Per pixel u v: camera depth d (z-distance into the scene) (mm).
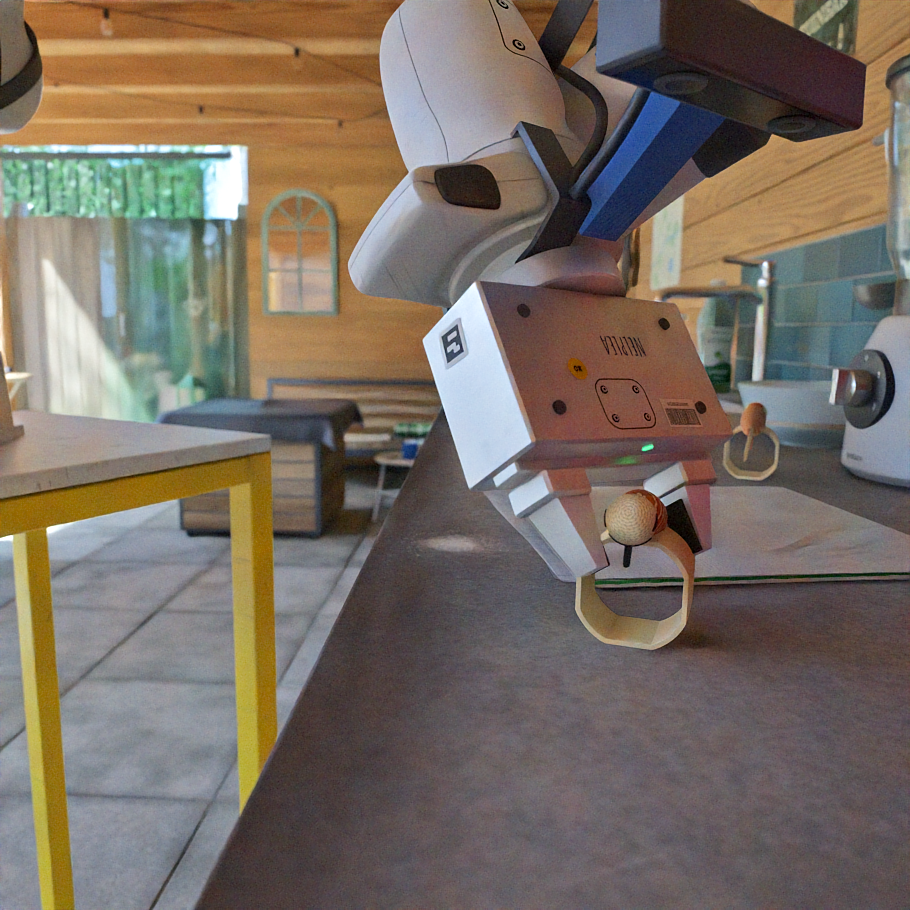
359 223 5745
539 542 495
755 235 1822
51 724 1040
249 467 783
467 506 607
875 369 702
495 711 282
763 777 241
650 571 434
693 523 357
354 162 5682
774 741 263
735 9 267
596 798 230
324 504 4069
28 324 5982
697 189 2321
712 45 262
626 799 229
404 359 5882
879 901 188
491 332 320
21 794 1810
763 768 246
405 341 5862
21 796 1802
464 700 290
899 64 677
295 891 190
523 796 230
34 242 5888
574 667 319
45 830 1052
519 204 343
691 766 247
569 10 426
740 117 312
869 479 719
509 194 344
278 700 2297
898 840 211
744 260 1493
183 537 4048
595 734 266
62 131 5625
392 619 369
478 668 317
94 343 5988
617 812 223
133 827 1700
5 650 2612
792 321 1568
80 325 5970
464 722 273
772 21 280
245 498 791
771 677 312
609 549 477
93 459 644
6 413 742
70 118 4939
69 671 2463
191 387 5539
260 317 5869
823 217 1458
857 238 1299
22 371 6038
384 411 5856
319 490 3991
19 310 5969
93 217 5847
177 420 3894
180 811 1760
